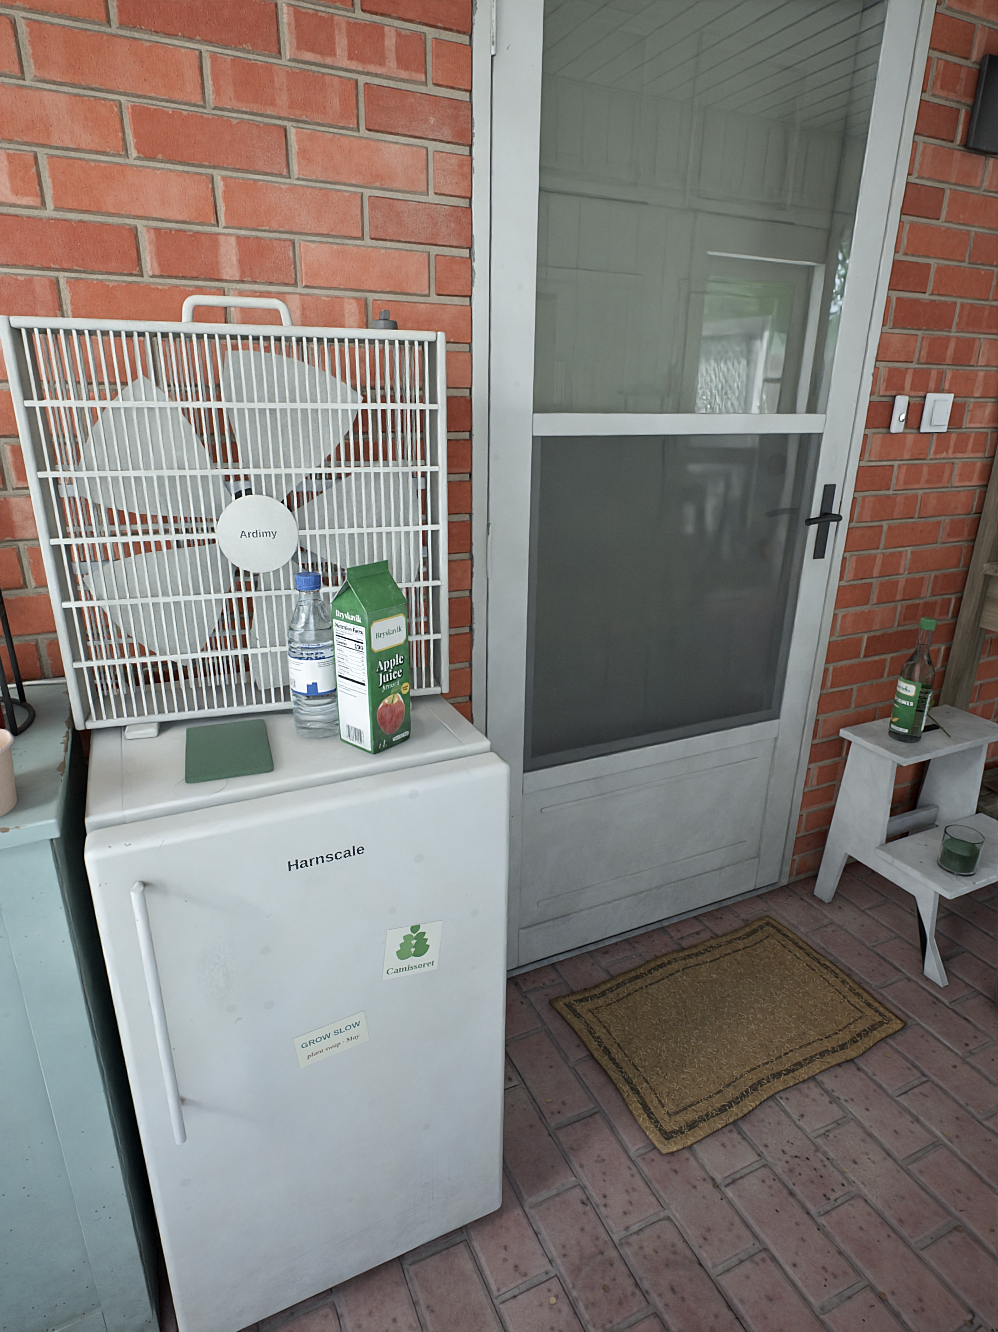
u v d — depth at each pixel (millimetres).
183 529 945
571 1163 1338
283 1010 915
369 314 1184
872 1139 1386
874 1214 1259
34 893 793
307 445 979
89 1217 946
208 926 838
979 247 1676
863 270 1565
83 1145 911
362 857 895
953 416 1808
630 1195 1283
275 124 1054
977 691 2216
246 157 1049
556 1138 1382
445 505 1032
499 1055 1101
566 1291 1146
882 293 1601
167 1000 845
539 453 1393
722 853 1965
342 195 1114
